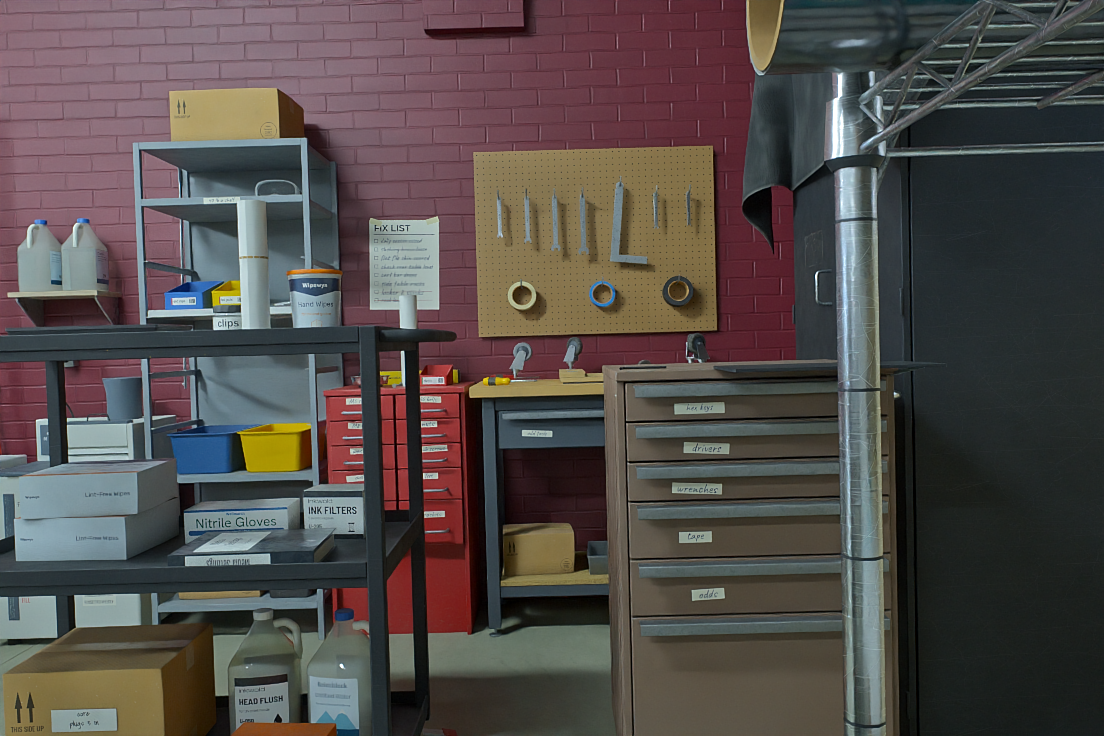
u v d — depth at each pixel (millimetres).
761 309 3631
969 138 1962
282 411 3645
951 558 1990
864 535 537
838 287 542
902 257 1972
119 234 3630
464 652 3059
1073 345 1975
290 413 3645
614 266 3603
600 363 3639
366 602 3272
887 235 2051
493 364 3641
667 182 3592
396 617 3273
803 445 1760
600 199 3595
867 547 537
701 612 1771
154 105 3614
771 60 471
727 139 3611
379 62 3606
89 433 3217
